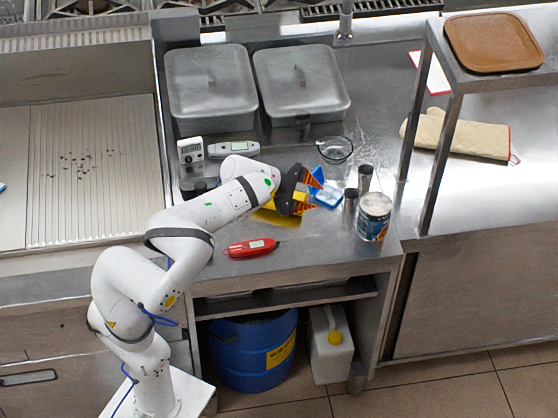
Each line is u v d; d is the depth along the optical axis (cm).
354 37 276.7
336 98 243.9
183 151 230.0
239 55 251.5
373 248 215.1
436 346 272.3
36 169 233.6
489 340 275.6
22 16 322.8
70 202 225.0
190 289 209.7
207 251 156.8
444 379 289.2
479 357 295.3
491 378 289.7
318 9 285.0
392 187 232.2
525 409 281.9
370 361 263.4
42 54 238.6
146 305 151.8
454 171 236.6
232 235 217.4
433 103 255.9
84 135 243.0
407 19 283.7
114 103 251.9
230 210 168.7
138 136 243.0
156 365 176.2
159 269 155.3
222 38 275.5
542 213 226.3
